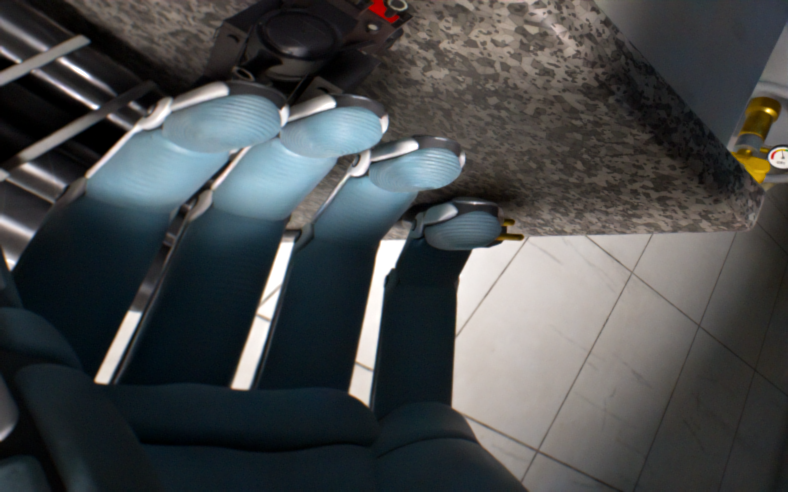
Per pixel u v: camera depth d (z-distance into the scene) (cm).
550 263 79.8
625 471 81.3
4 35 20.1
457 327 67.7
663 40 24.2
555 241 81.3
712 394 98.9
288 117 11.5
